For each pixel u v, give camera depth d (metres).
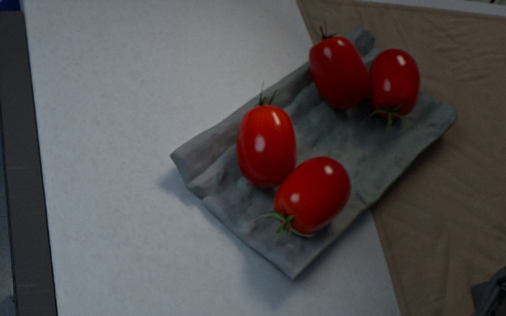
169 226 0.601
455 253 0.609
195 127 0.643
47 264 0.584
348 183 0.554
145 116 0.645
